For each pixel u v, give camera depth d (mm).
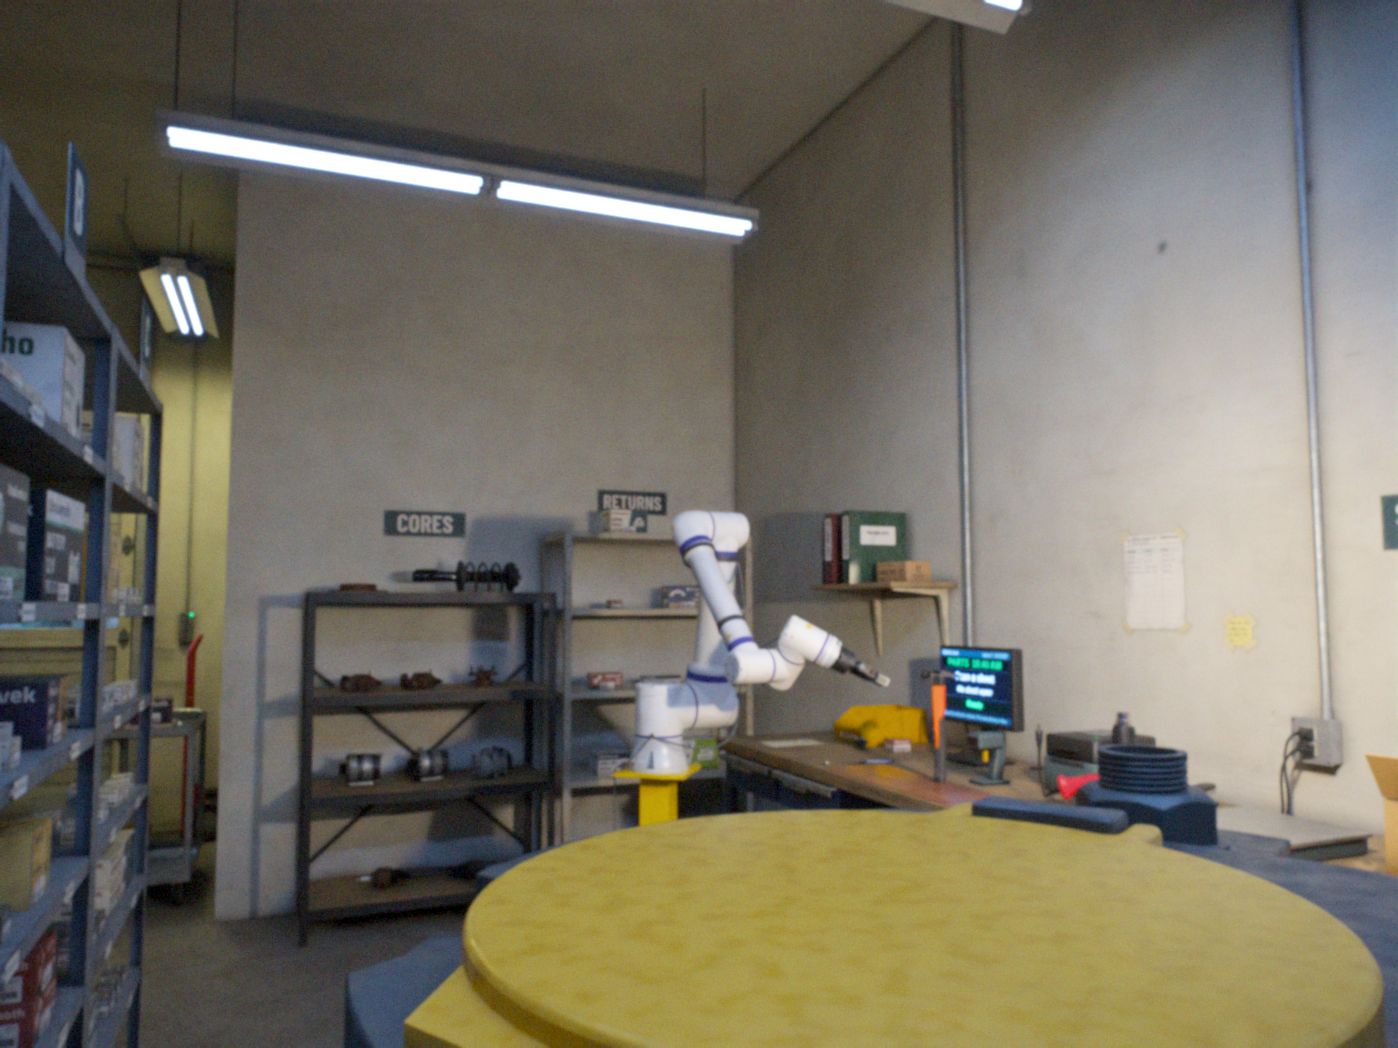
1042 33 3432
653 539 5000
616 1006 432
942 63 3963
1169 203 2913
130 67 4368
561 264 5389
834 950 501
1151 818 973
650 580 5464
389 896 4415
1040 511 3379
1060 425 3302
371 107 4723
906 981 459
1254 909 567
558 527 5283
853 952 498
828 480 4717
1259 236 2637
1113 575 3073
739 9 3956
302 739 4687
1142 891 603
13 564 1520
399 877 4566
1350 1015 421
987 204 3682
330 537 4838
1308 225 2498
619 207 4319
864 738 3746
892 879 631
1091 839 738
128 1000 2628
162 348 6755
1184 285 2856
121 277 6689
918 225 4087
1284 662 2540
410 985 580
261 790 4645
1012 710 3225
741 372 5665
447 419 5095
